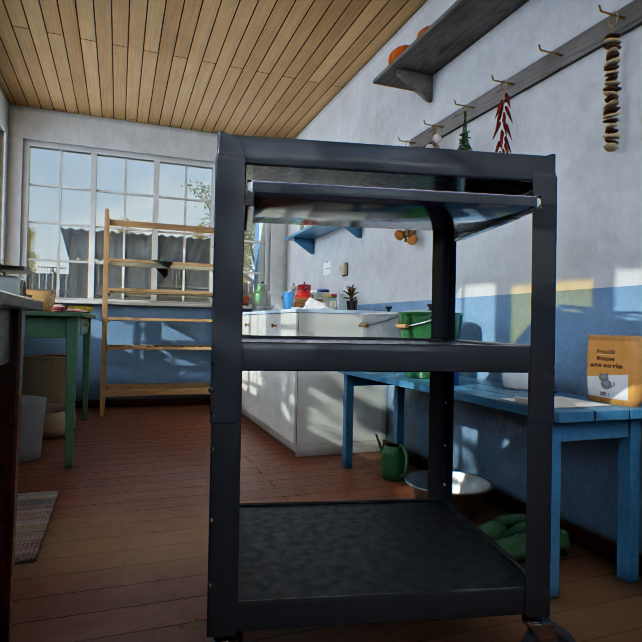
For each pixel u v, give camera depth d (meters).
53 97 4.113
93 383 4.462
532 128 2.059
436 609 1.040
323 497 2.240
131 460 2.775
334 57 3.413
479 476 2.215
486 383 2.087
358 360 1.020
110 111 4.364
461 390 1.833
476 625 1.297
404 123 2.997
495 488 2.211
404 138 2.993
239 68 3.586
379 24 3.031
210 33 3.160
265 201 1.027
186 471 2.590
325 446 2.979
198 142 4.768
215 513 0.979
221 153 0.986
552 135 1.963
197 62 3.515
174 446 3.109
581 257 1.827
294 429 2.918
